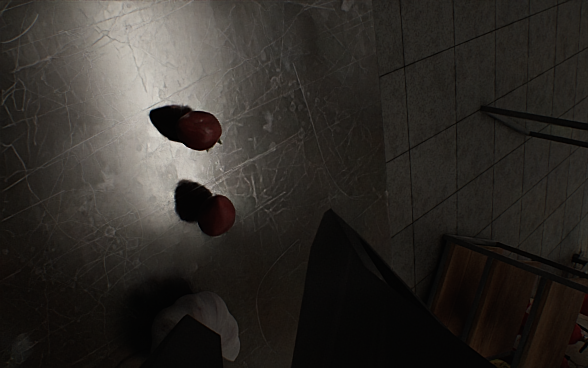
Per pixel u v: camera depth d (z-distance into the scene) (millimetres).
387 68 1618
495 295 1986
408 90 1716
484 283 1939
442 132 1912
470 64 1932
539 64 2329
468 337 1954
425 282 2099
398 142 1747
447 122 1919
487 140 2158
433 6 1700
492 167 2247
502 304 2059
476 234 2299
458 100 1934
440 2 1720
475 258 2209
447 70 1840
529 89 2316
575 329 2505
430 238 2038
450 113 1918
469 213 2205
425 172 1900
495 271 1927
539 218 2770
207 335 112
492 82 2074
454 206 2103
